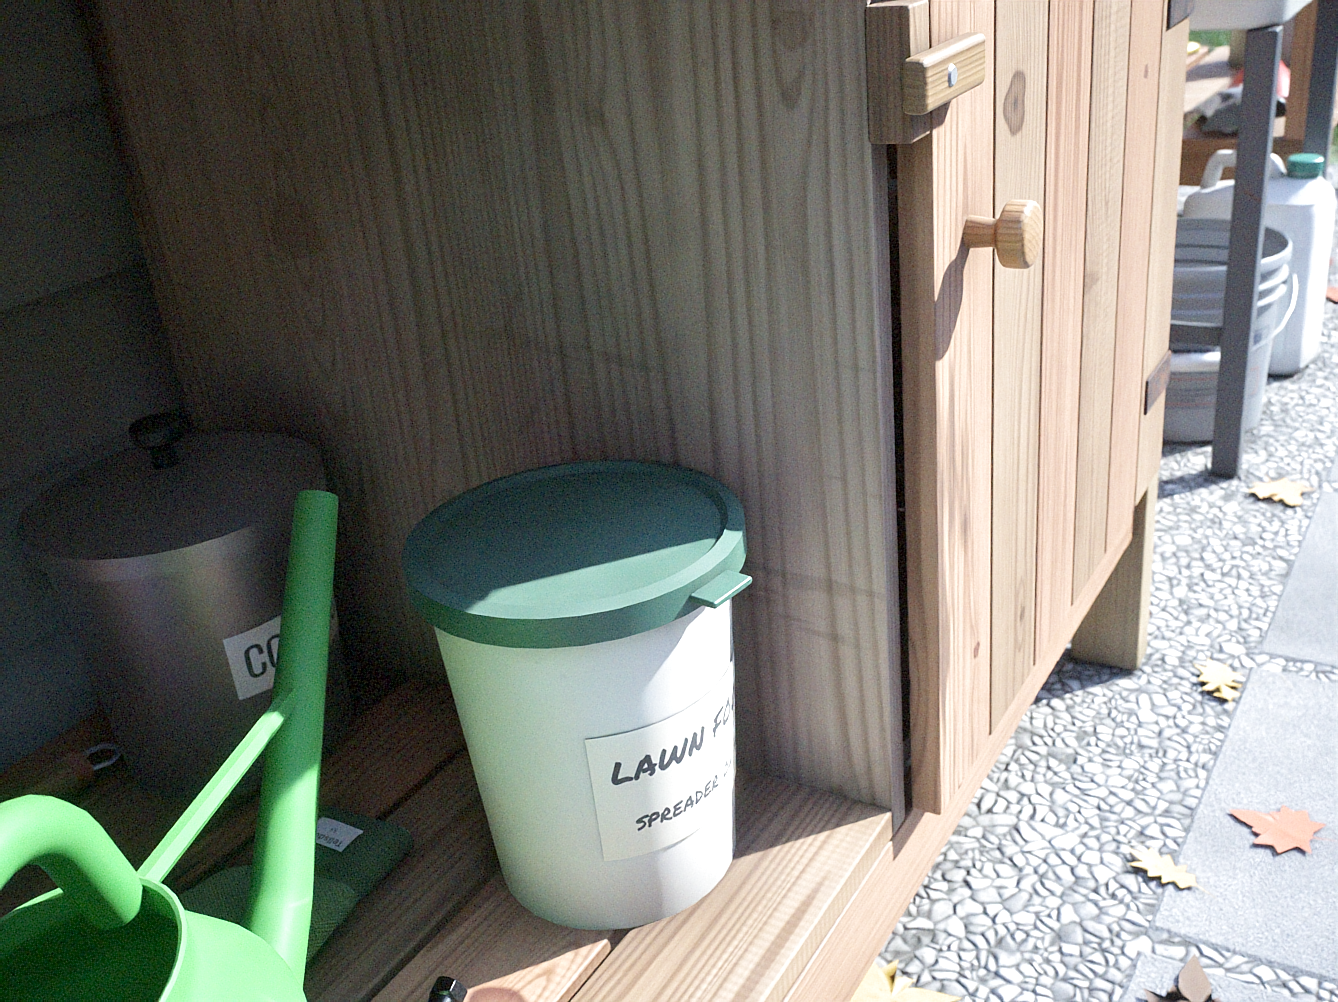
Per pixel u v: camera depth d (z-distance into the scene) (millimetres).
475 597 649
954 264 684
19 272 918
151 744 851
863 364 679
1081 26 804
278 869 615
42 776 861
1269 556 1480
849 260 659
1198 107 2167
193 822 541
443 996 675
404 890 772
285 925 606
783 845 775
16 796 845
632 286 733
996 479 798
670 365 742
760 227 677
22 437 939
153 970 557
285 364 911
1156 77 974
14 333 931
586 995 687
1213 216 1890
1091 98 845
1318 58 1849
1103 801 1144
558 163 724
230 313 918
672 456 769
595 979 696
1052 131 787
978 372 741
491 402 825
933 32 616
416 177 781
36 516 824
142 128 886
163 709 833
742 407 729
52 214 936
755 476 744
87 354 977
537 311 776
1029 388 826
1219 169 1911
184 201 895
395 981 709
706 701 689
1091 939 1006
